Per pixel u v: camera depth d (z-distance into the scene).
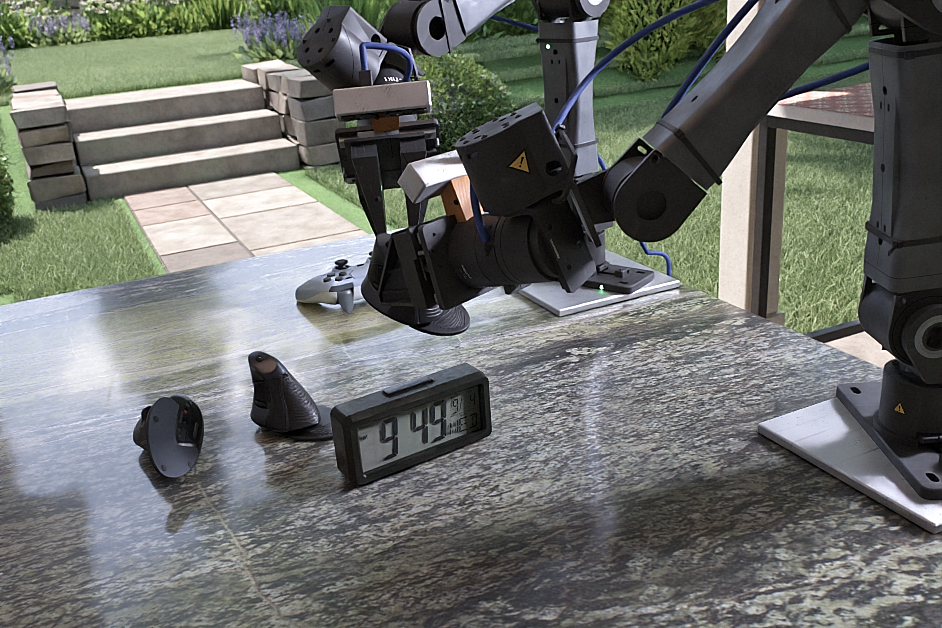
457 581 0.662
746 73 0.639
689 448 0.816
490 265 0.713
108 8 14.155
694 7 0.744
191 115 6.615
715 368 0.967
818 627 0.591
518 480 0.785
